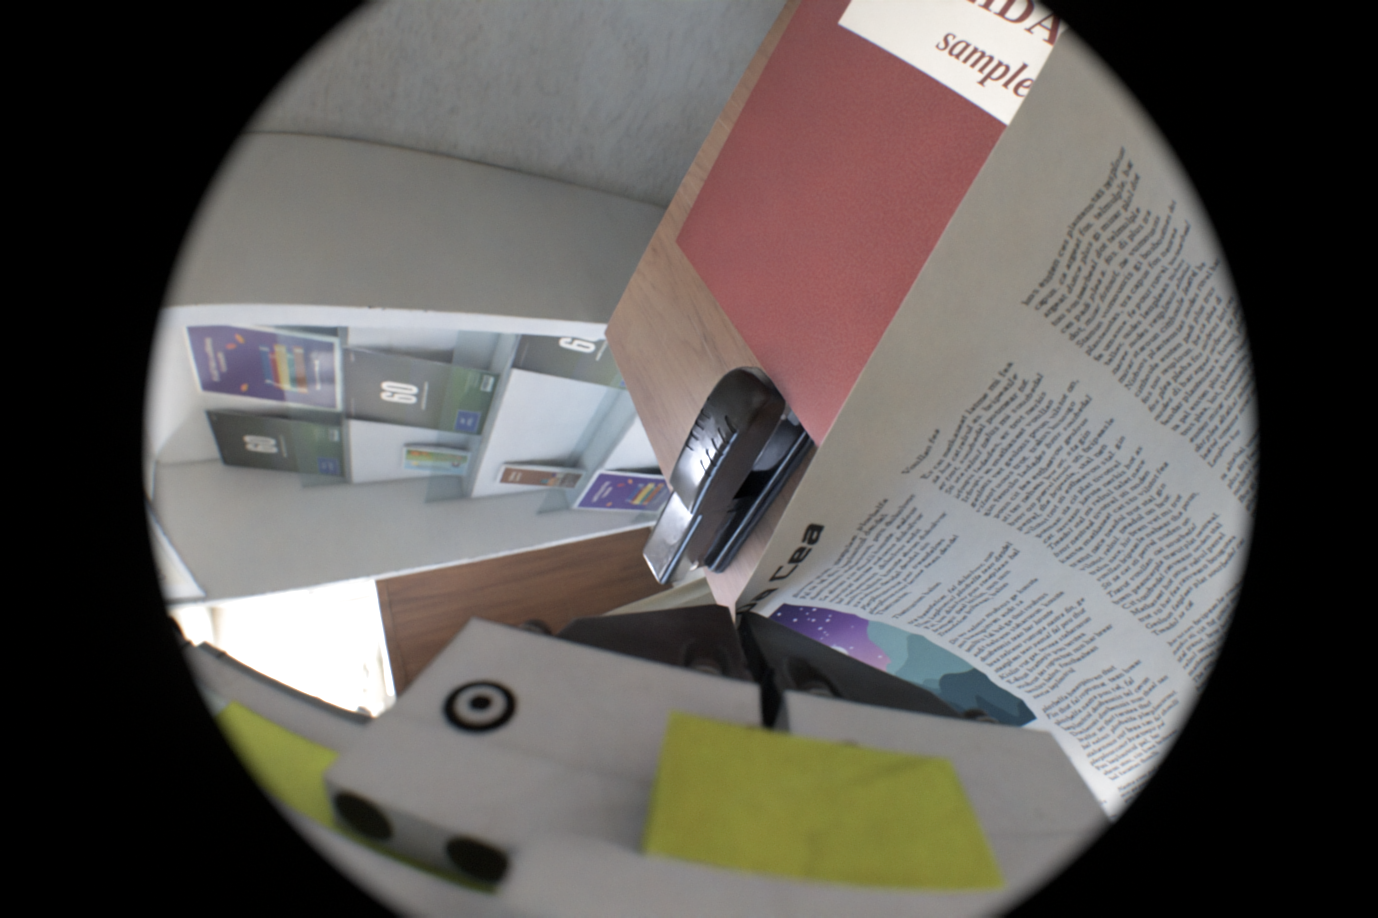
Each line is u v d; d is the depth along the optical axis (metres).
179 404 0.809
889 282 0.202
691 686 0.064
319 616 5.434
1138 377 0.109
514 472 1.221
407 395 0.929
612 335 0.493
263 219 0.474
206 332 0.700
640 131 0.813
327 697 5.018
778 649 0.095
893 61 0.187
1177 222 0.092
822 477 0.107
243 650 4.764
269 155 0.525
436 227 0.609
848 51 0.203
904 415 0.107
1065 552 0.133
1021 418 0.115
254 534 0.956
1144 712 0.132
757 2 0.684
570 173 0.830
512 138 0.734
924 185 0.185
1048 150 0.087
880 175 0.199
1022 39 0.146
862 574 0.134
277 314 0.443
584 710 0.056
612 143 0.812
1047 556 0.135
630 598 1.682
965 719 0.070
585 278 0.706
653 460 1.345
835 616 0.148
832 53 0.210
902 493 0.119
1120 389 0.111
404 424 0.996
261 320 0.439
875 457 0.111
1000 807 0.050
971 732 0.063
